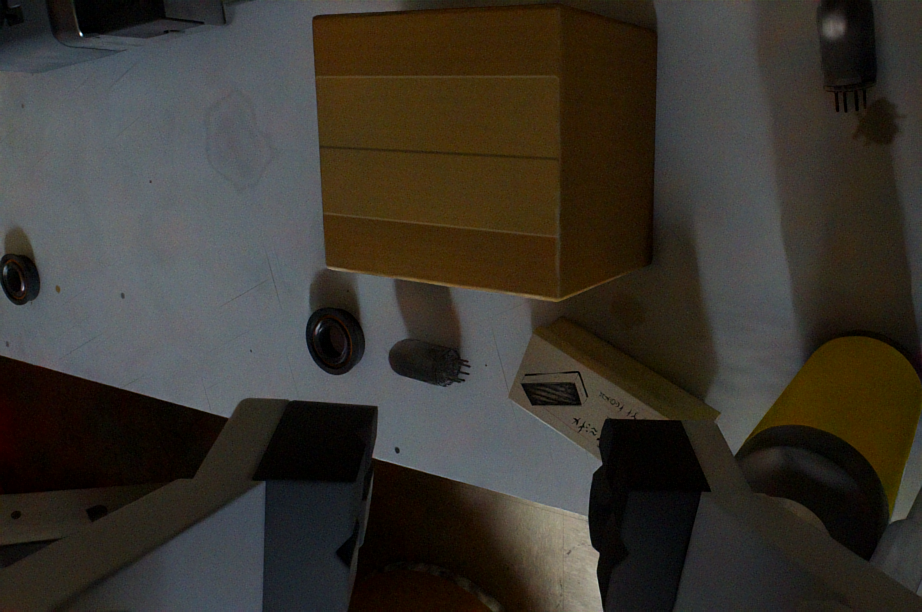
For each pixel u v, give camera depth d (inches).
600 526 3.70
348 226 10.18
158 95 15.70
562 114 8.58
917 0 9.30
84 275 17.87
